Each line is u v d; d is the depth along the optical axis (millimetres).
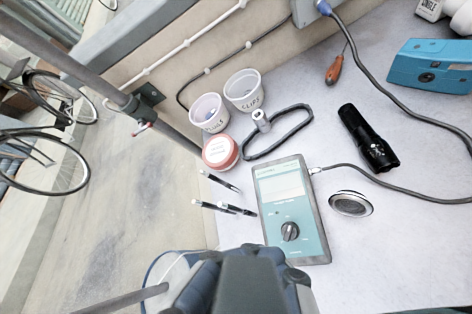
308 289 91
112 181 1942
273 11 379
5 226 2127
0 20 261
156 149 1847
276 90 452
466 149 263
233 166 408
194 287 73
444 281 224
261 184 303
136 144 2039
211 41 396
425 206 254
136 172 1833
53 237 1947
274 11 379
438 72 279
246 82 470
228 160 384
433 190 258
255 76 439
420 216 252
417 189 264
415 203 259
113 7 4887
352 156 318
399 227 256
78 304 1450
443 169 263
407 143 292
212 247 1181
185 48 395
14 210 2213
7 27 266
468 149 262
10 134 1693
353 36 420
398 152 292
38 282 1742
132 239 1495
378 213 271
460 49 261
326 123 362
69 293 1535
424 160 275
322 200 309
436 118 291
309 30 432
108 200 1837
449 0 321
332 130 351
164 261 911
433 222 245
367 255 257
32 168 2539
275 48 447
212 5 345
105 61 379
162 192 1568
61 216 2054
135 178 1801
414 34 362
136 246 1448
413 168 276
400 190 265
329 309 252
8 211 2257
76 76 326
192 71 442
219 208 302
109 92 364
